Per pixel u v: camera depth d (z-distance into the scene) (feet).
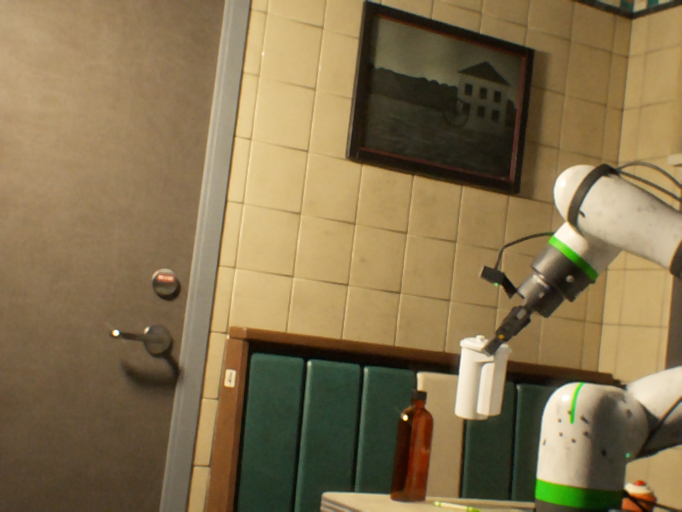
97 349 8.158
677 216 5.686
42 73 8.008
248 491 8.261
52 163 8.028
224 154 8.607
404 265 9.400
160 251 8.404
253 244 8.732
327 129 9.070
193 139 8.550
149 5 8.404
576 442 5.661
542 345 10.088
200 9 8.601
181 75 8.514
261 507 8.301
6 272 7.858
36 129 7.979
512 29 9.994
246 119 8.725
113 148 8.246
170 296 8.435
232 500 8.166
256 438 8.326
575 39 10.344
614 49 10.569
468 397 6.431
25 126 7.942
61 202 8.053
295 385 8.519
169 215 8.444
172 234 8.453
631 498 5.726
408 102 9.423
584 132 10.374
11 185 7.887
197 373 8.464
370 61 9.251
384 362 9.110
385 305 9.301
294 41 8.942
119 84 8.279
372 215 9.258
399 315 9.365
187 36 8.545
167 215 8.437
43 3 8.023
